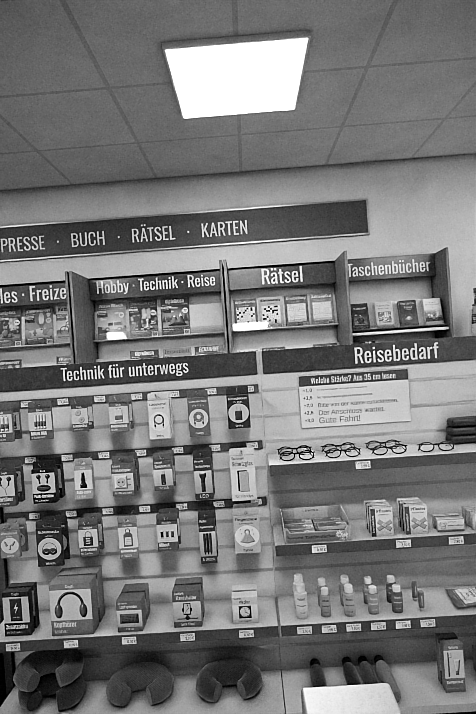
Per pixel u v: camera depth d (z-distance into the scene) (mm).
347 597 1716
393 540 1675
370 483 1886
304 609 1724
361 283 3567
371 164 3575
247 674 1770
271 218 3577
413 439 1880
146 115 2651
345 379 1877
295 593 1733
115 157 3176
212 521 1765
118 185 3614
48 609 1917
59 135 2813
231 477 1764
